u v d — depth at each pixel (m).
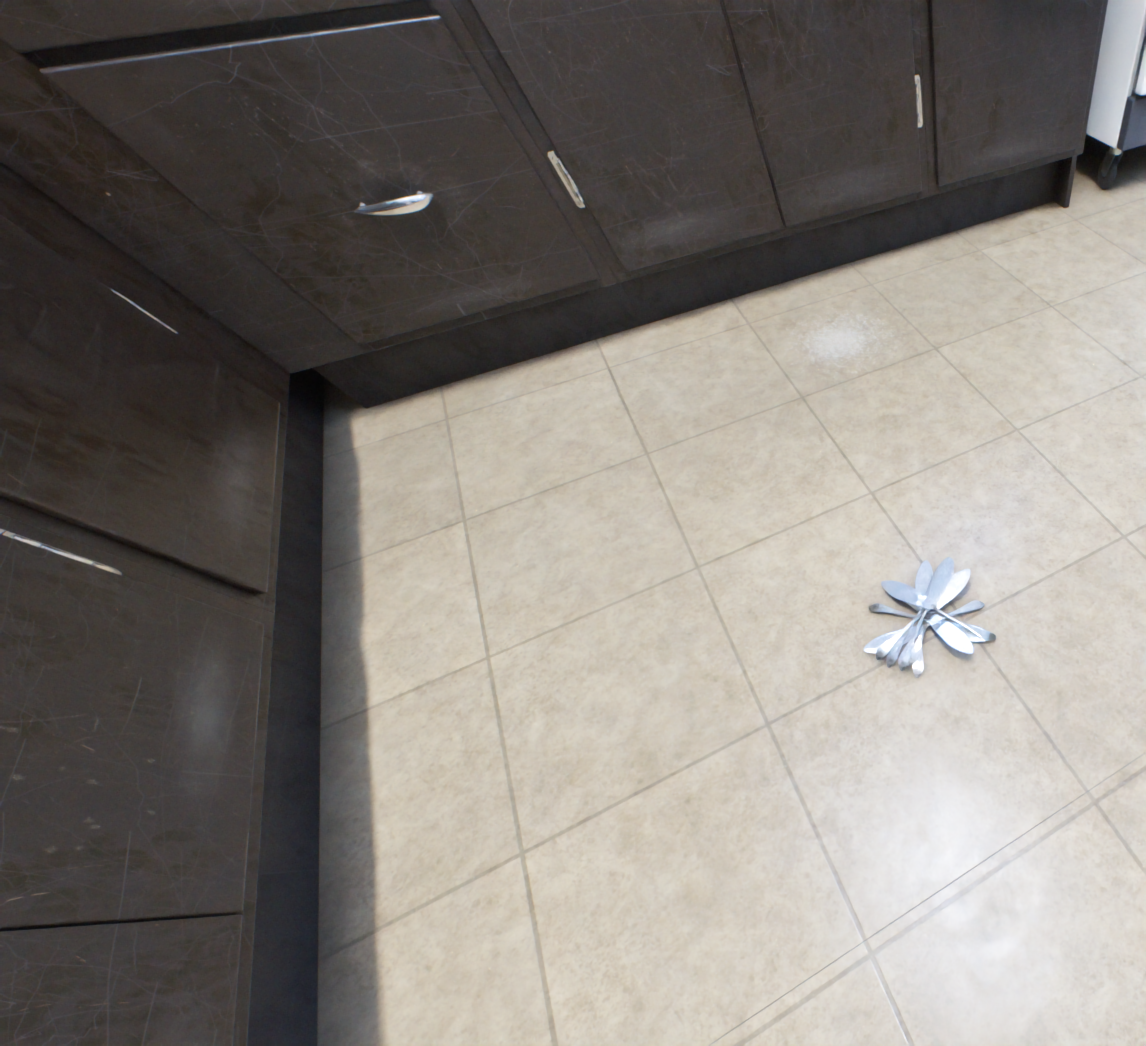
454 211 0.651
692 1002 0.424
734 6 0.639
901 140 0.844
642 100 0.661
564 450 0.755
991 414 0.786
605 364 0.858
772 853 0.480
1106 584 0.628
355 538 0.675
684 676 0.571
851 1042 0.410
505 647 0.592
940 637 0.593
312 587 0.624
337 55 0.527
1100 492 0.704
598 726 0.543
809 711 0.549
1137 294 0.950
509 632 0.602
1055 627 0.598
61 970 0.280
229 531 0.495
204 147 0.529
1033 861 0.474
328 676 0.575
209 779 0.382
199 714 0.397
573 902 0.461
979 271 0.996
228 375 0.589
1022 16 0.799
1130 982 0.428
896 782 0.511
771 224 0.841
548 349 0.870
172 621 0.413
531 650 0.589
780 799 0.504
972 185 1.022
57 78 0.465
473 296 0.723
